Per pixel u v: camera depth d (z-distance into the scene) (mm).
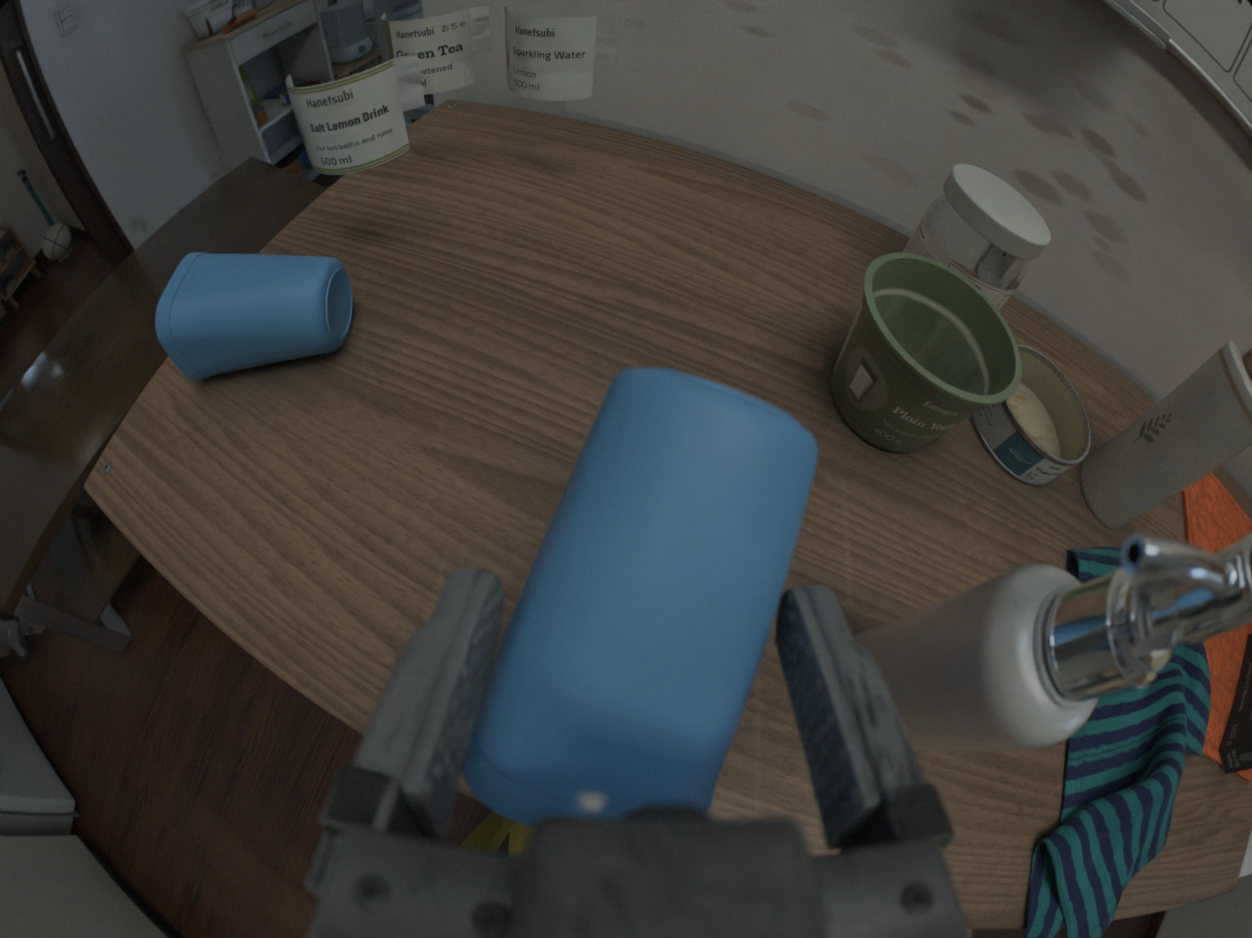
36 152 963
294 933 676
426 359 255
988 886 158
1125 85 155
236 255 211
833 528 234
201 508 209
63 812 570
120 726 793
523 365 257
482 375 253
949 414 205
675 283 291
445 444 235
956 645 113
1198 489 273
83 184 893
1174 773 141
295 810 815
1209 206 169
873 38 236
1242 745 149
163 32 805
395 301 271
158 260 866
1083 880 141
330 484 222
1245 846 125
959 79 230
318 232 296
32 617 565
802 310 292
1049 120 215
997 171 271
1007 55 196
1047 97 203
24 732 623
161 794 749
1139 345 300
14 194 1083
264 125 1288
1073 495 257
